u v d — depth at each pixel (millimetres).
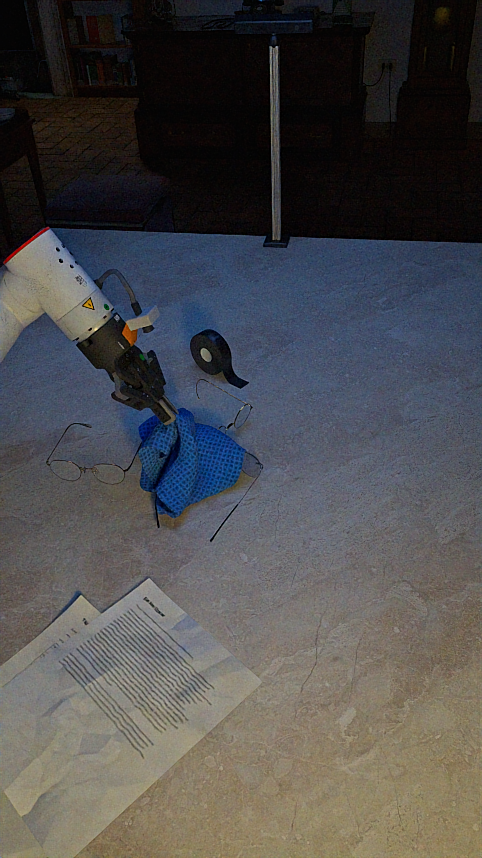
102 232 1924
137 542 1017
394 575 948
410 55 4496
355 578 947
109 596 943
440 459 1128
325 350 1400
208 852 692
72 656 871
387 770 746
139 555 997
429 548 983
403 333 1437
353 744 769
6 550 1017
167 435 1052
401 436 1178
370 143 4943
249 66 4403
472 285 1584
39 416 1270
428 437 1173
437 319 1474
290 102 4515
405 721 787
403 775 741
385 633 877
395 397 1265
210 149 4770
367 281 1625
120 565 984
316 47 4296
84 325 967
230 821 713
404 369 1334
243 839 700
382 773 744
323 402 1263
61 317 967
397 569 956
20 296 963
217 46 4401
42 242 938
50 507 1083
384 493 1073
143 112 4702
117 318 994
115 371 991
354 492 1077
